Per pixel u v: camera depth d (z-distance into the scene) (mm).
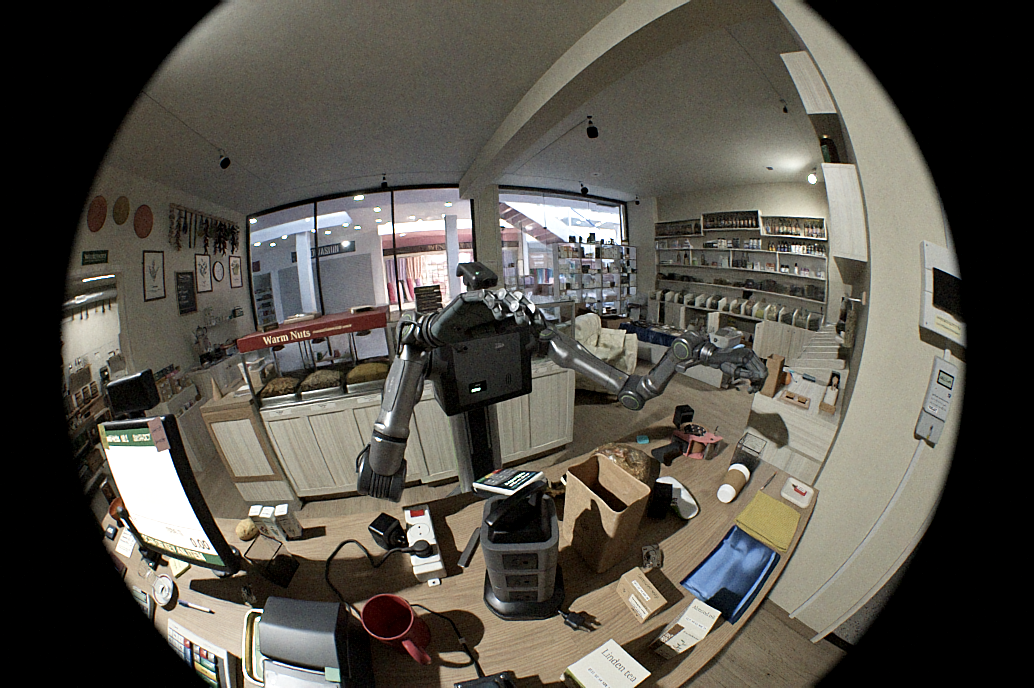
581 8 724
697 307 4610
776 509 371
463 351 589
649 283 5995
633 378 950
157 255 1030
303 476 1405
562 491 576
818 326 2525
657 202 5335
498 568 275
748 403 2421
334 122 1720
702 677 324
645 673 125
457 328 469
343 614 213
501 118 2324
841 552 266
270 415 1247
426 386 1576
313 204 3879
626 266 6594
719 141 2141
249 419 1151
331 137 1975
